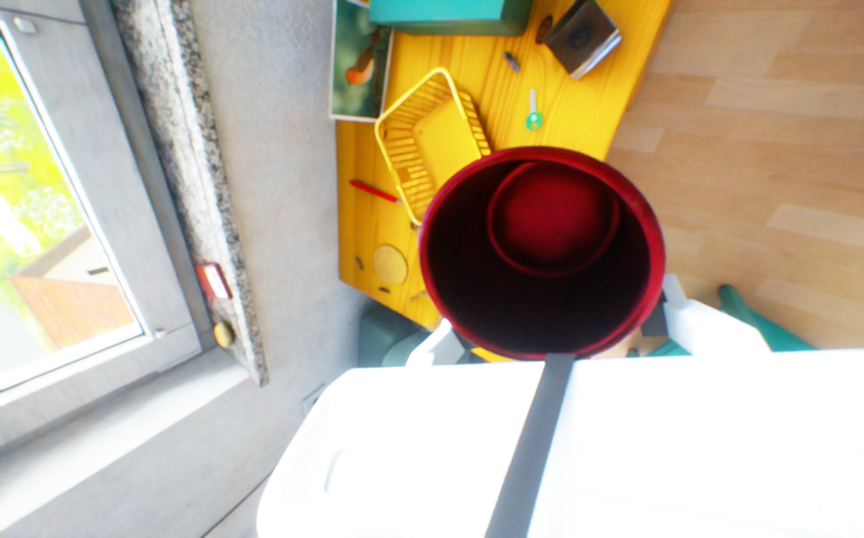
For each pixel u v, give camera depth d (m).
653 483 0.065
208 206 0.468
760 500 0.056
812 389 0.063
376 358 0.862
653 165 0.897
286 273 0.644
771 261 0.831
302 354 0.789
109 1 0.399
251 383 0.682
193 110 0.384
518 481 0.070
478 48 0.403
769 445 0.060
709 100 0.786
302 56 0.498
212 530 0.764
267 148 0.509
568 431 0.081
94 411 0.562
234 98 0.442
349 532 0.082
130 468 0.527
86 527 0.503
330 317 0.826
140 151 0.480
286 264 0.634
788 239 0.798
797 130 0.723
